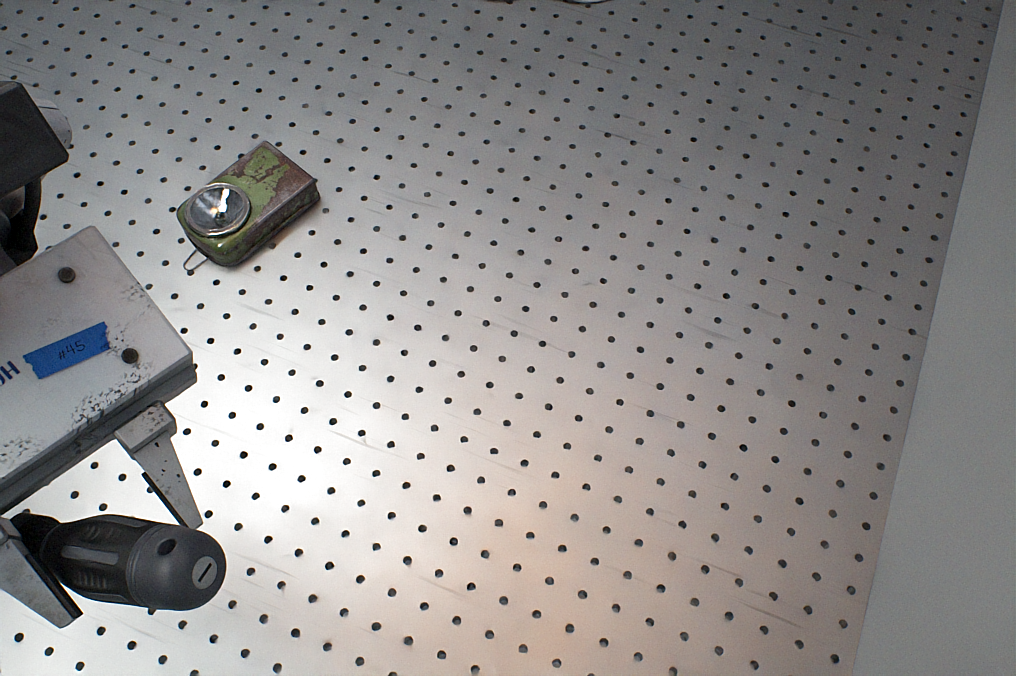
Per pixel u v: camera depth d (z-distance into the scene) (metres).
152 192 0.824
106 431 0.367
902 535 0.629
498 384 0.734
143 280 0.780
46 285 0.359
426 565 0.665
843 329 0.759
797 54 0.906
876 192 0.826
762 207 0.817
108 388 0.357
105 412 0.355
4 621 0.646
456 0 0.940
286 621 0.646
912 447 0.682
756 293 0.775
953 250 0.774
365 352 0.748
